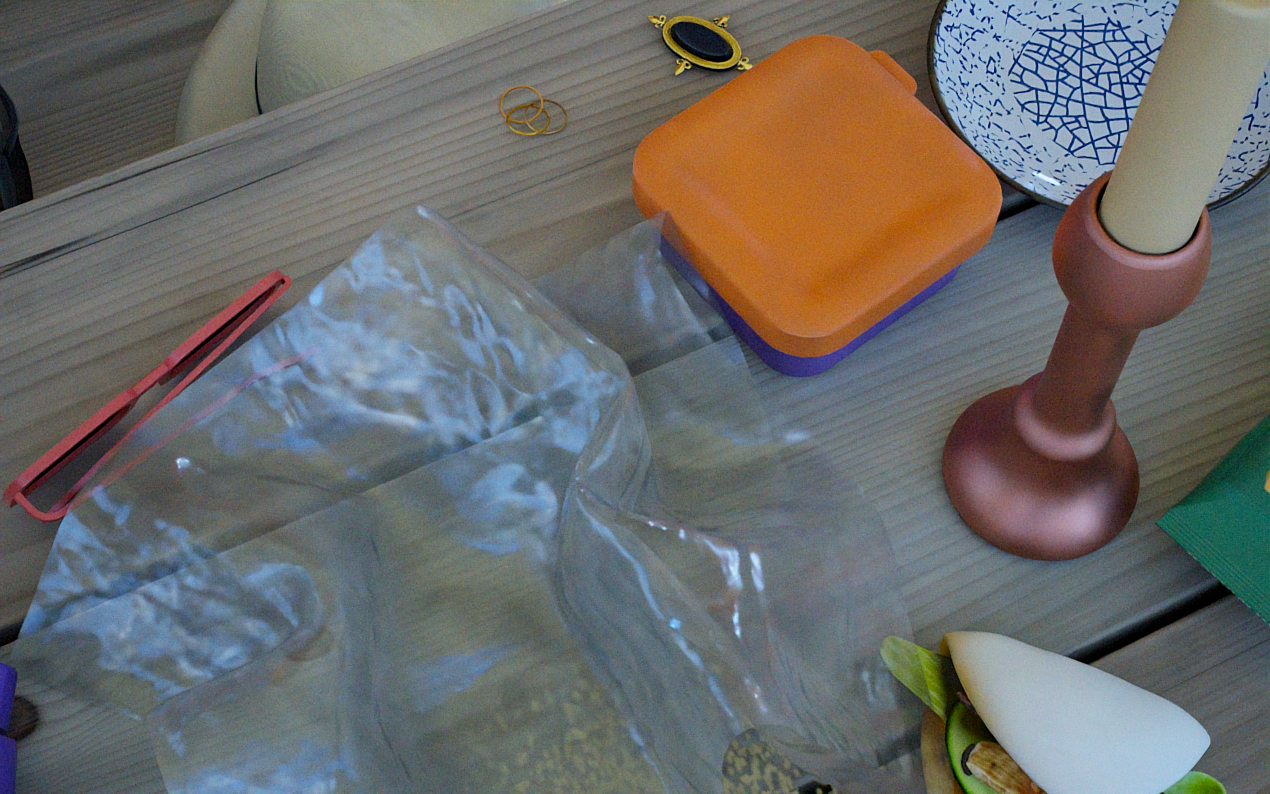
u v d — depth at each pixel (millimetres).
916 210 817
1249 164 869
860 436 822
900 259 802
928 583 792
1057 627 784
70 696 759
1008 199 881
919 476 814
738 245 802
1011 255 866
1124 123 890
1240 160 873
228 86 1245
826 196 819
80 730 753
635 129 892
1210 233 662
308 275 851
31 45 1844
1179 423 829
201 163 876
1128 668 777
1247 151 876
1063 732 709
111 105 1259
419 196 871
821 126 835
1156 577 796
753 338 826
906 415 827
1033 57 906
